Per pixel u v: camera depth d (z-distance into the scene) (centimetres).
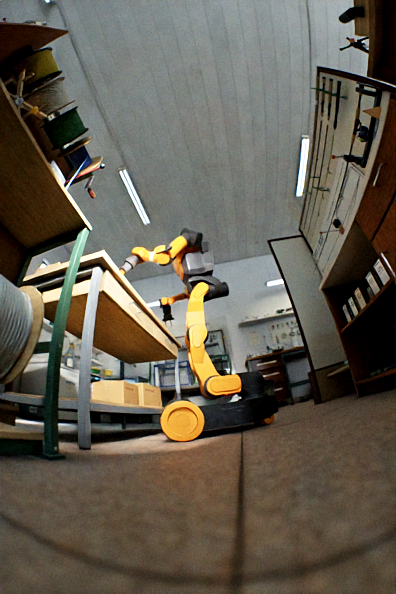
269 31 126.9
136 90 191.9
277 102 218.3
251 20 115.4
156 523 13.9
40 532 7.5
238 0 90.6
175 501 20.1
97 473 31.2
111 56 143.7
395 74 24.4
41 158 50.1
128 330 137.4
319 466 23.5
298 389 347.4
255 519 13.3
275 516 13.0
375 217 66.8
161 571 6.2
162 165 297.5
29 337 48.3
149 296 509.3
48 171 54.8
